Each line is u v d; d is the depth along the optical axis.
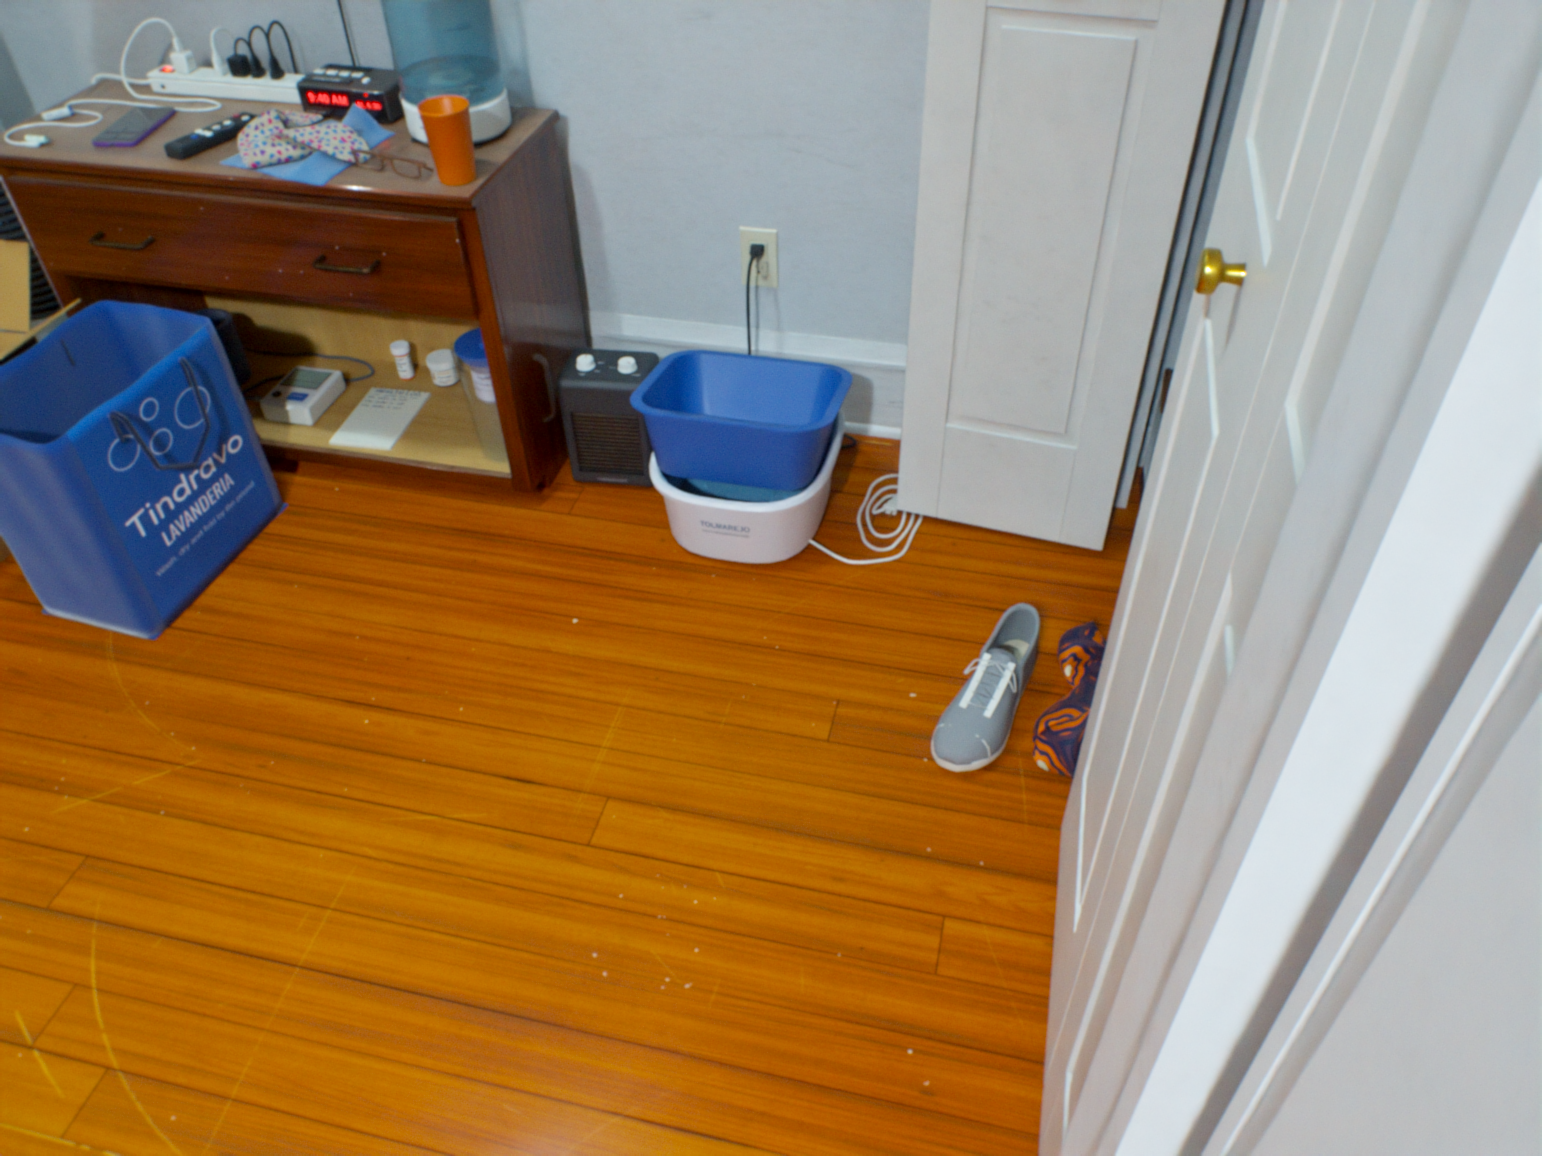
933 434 1.988
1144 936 0.437
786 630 1.921
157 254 1.948
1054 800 1.657
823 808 1.654
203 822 1.654
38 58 2.227
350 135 1.834
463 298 1.861
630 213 2.149
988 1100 1.345
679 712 1.792
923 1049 1.391
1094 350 1.794
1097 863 1.141
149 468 1.845
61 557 1.846
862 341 2.209
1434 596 0.211
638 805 1.663
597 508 2.168
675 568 2.039
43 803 1.684
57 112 1.977
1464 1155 0.154
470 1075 1.377
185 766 1.730
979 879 1.563
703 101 1.978
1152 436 2.096
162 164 1.835
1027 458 1.955
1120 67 1.519
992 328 1.823
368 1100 1.357
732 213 2.101
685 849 1.607
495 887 1.567
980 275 1.772
